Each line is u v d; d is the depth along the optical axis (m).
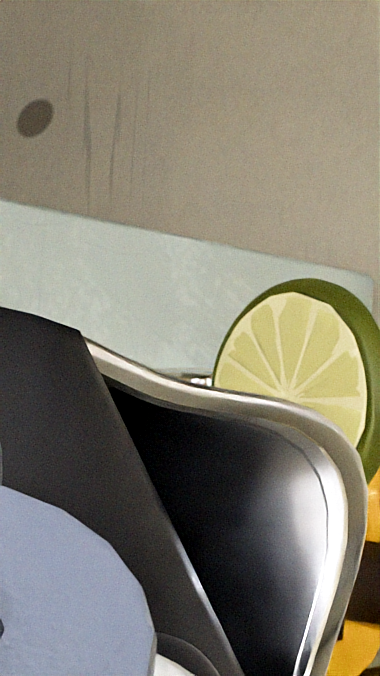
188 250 0.529
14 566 0.061
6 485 0.234
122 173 0.688
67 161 0.717
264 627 0.288
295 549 0.287
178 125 0.663
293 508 0.287
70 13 0.722
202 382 0.437
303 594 0.285
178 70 0.665
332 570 0.283
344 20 0.598
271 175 0.621
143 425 0.281
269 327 0.414
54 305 0.502
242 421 0.274
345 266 0.590
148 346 0.521
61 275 0.504
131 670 0.057
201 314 0.533
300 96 0.612
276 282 0.549
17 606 0.059
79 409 0.243
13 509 0.063
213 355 0.535
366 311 0.399
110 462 0.246
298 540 0.287
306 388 0.406
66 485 0.240
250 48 0.634
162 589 0.251
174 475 0.291
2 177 0.754
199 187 0.652
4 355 0.237
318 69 0.606
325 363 0.402
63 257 0.504
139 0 0.687
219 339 0.537
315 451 0.281
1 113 0.757
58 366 0.242
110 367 0.255
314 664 0.278
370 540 0.460
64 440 0.240
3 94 0.757
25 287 0.497
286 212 0.614
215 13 0.651
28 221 0.497
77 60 0.716
